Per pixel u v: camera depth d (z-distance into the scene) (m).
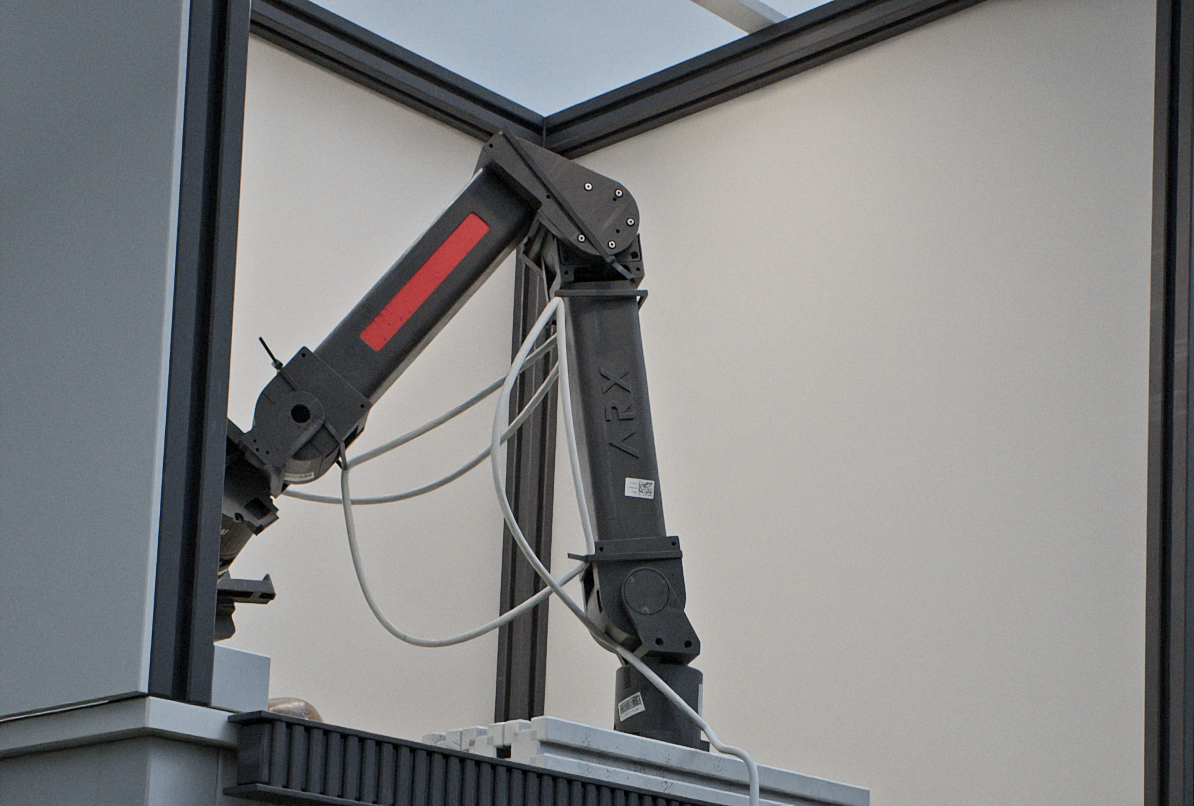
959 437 2.274
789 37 2.461
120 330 1.308
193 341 1.295
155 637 1.260
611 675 2.558
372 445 2.525
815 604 2.370
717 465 2.491
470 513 2.620
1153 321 2.093
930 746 2.246
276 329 2.444
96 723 1.284
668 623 1.613
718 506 2.482
